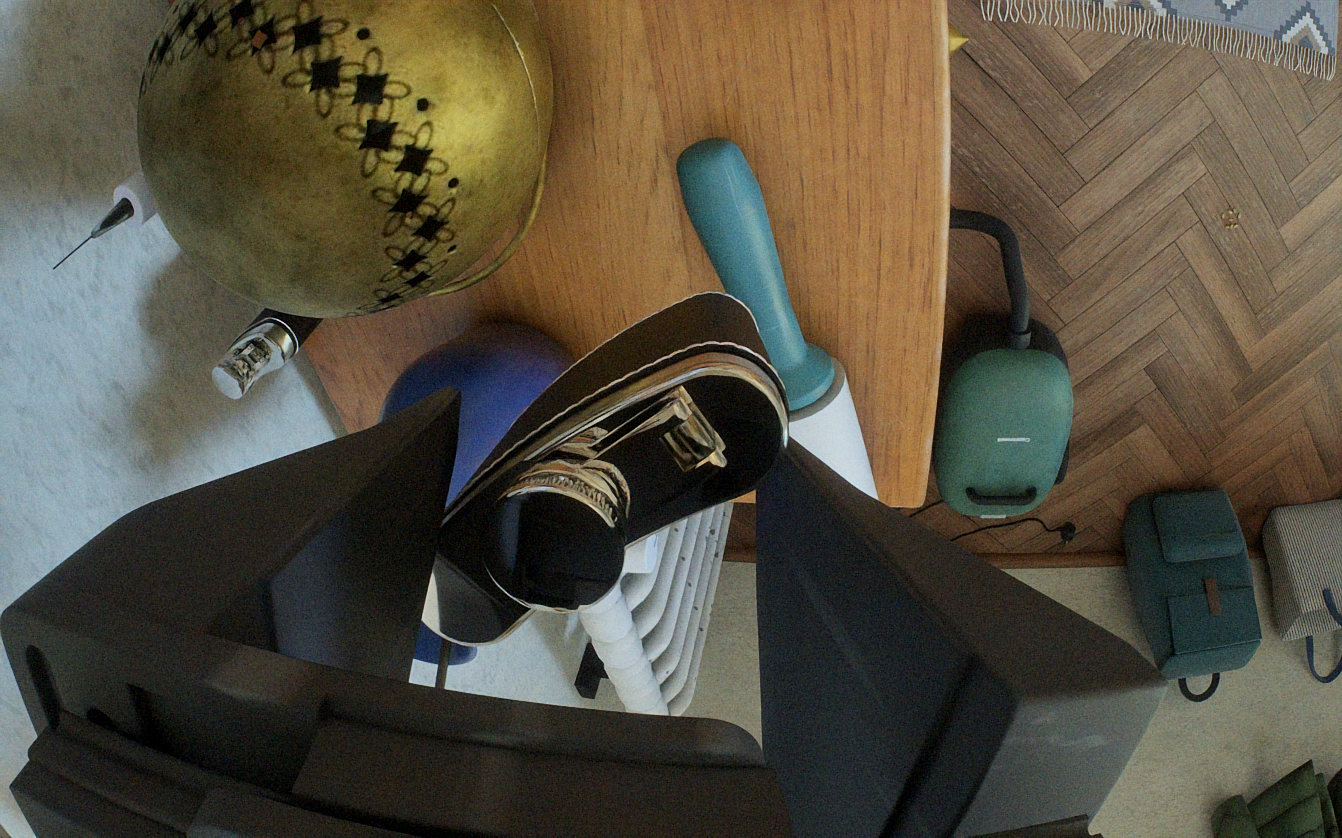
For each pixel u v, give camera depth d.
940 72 0.242
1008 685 0.052
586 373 0.145
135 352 0.305
